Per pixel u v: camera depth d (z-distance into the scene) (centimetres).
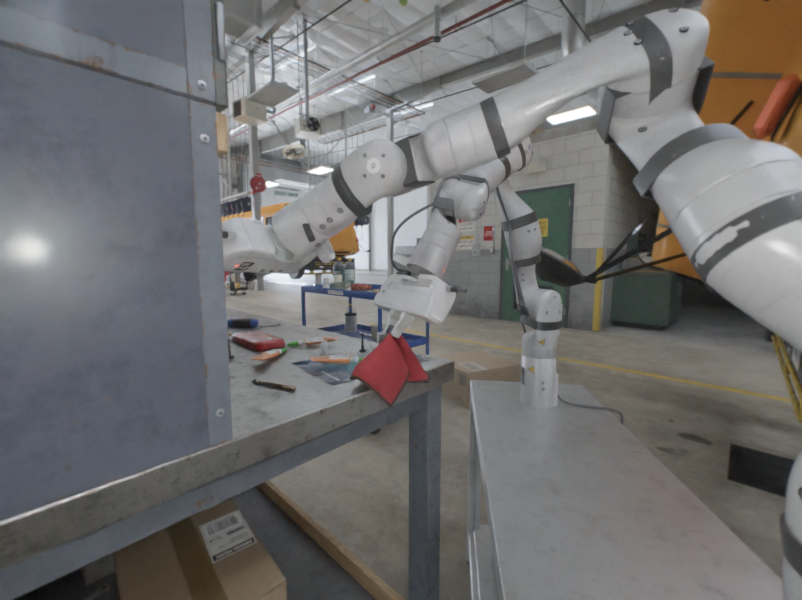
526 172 577.9
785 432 225.2
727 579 47.2
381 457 198.2
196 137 39.3
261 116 1060.7
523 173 590.7
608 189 518.7
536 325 97.9
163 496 39.7
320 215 48.8
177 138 38.2
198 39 38.8
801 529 21.0
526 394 102.6
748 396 283.5
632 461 74.5
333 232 51.4
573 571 48.5
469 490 125.0
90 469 35.0
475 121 41.9
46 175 31.4
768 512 154.7
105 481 35.9
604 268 129.4
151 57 36.0
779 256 24.5
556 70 39.2
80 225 33.2
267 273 61.6
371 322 613.8
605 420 93.3
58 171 31.9
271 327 117.4
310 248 52.4
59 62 31.5
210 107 40.1
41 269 31.6
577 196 536.9
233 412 52.7
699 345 447.6
